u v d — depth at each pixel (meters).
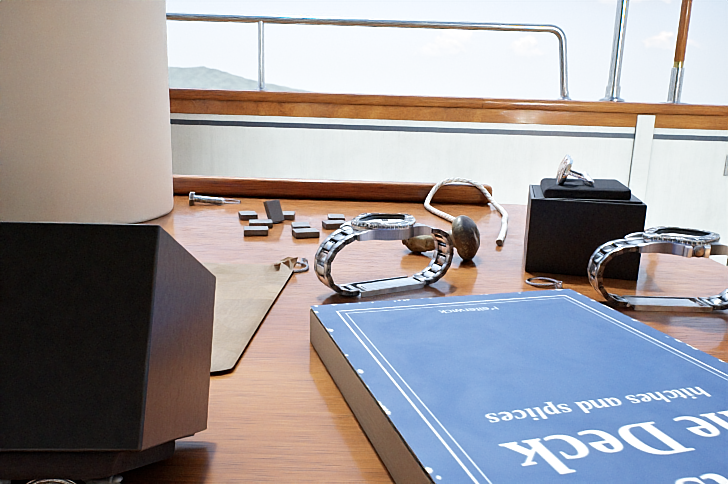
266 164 2.112
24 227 0.141
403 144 2.095
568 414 0.191
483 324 0.268
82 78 0.484
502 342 0.248
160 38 0.549
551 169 2.112
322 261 0.344
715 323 0.329
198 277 0.184
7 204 0.484
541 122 2.073
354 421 0.216
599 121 2.072
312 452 0.196
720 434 0.182
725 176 2.115
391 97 2.043
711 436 0.181
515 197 2.134
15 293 0.137
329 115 2.071
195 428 0.185
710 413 0.195
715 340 0.304
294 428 0.210
